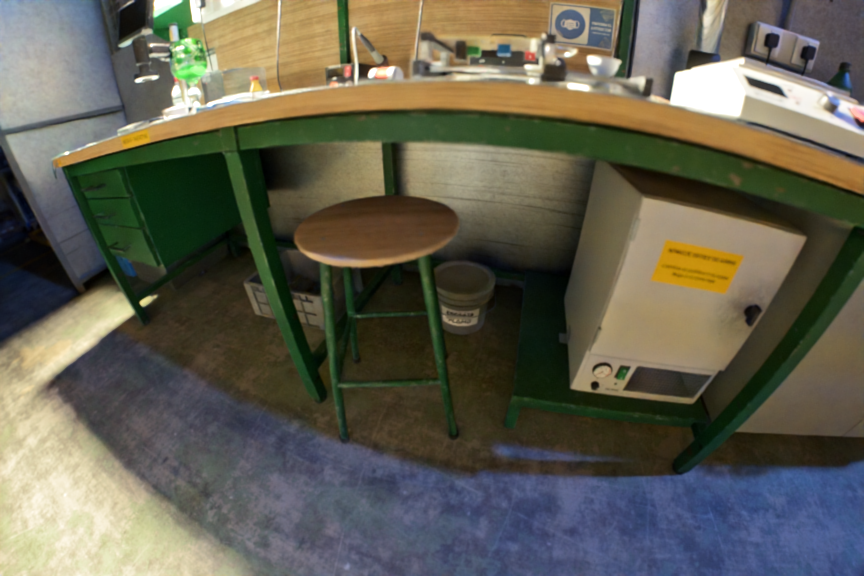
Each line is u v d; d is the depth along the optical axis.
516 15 0.734
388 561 0.509
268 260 0.574
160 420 0.720
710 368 0.561
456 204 1.171
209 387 0.854
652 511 0.562
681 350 0.559
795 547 0.395
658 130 0.270
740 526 0.477
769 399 0.529
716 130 0.248
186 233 0.870
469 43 0.380
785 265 0.396
